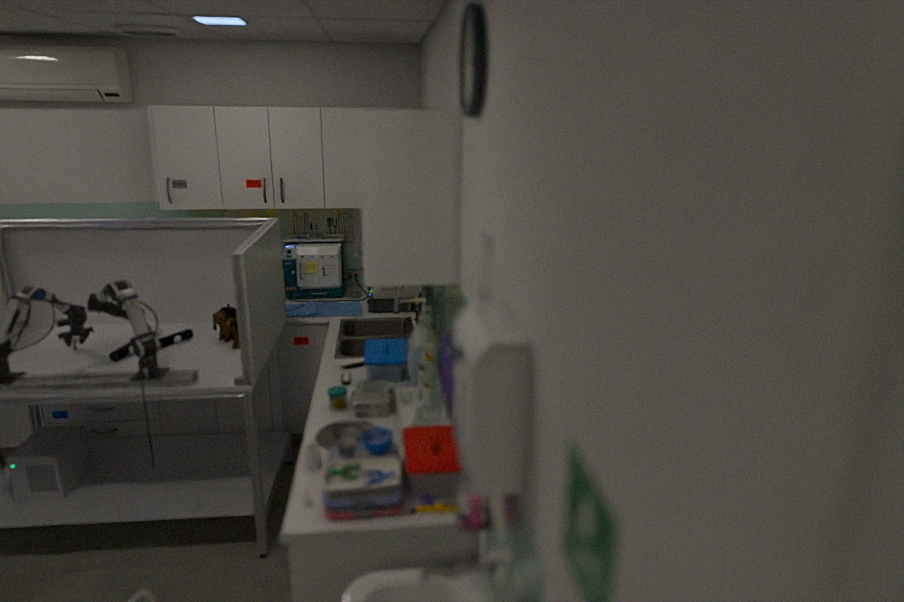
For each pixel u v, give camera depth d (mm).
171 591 2849
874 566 365
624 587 755
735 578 512
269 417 3919
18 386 2701
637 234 691
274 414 3918
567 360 968
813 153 408
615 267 759
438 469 2015
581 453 909
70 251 3419
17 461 3038
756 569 482
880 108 320
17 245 3382
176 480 3283
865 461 360
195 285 3541
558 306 1010
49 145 3946
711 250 537
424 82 3802
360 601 1655
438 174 2161
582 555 904
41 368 2954
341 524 1919
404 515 1965
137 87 3912
